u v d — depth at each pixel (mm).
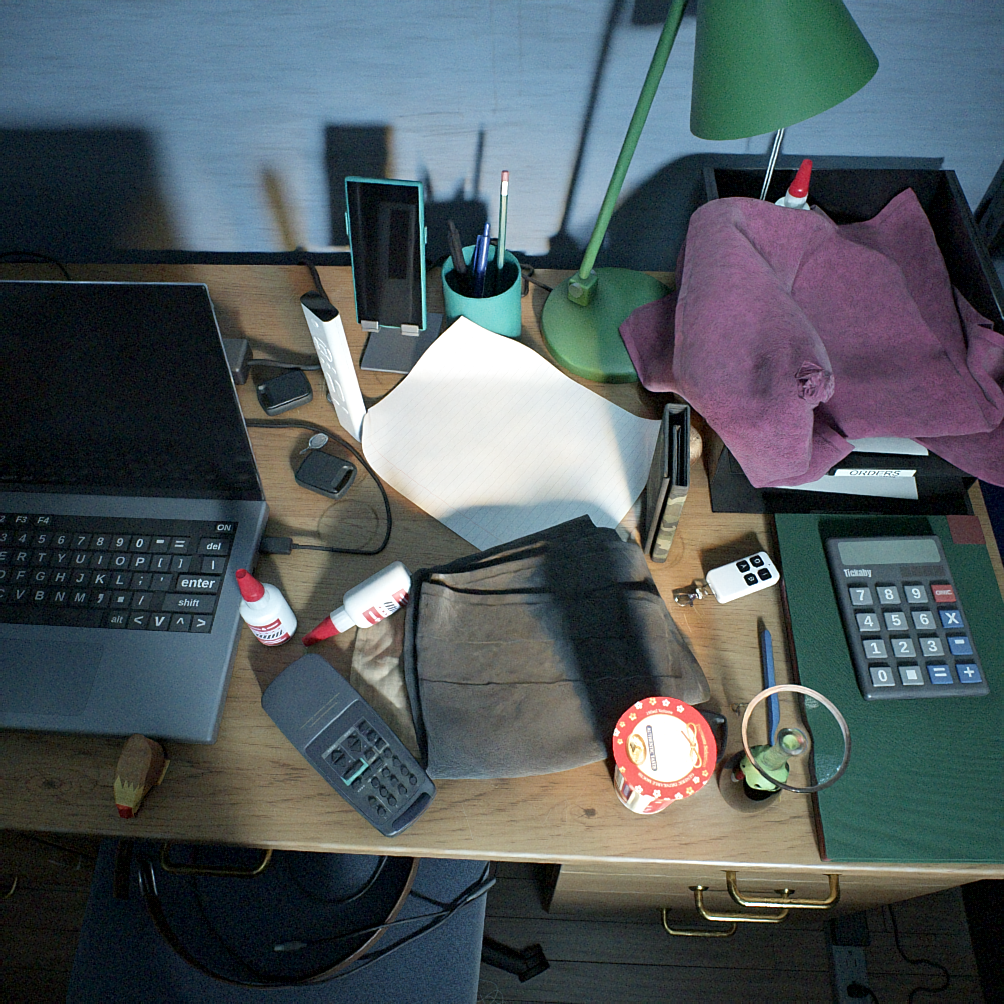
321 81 808
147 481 767
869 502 783
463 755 634
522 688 663
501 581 712
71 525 769
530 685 665
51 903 1298
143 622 716
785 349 655
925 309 793
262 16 755
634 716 573
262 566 764
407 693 697
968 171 859
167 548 754
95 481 771
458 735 638
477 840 636
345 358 727
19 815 651
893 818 621
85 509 778
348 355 728
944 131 821
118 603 726
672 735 566
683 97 806
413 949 853
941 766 640
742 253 726
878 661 674
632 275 924
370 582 705
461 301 803
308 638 713
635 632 687
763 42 534
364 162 887
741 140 843
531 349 894
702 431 833
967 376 734
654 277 947
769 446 660
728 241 738
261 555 770
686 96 805
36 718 674
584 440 828
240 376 861
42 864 991
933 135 825
